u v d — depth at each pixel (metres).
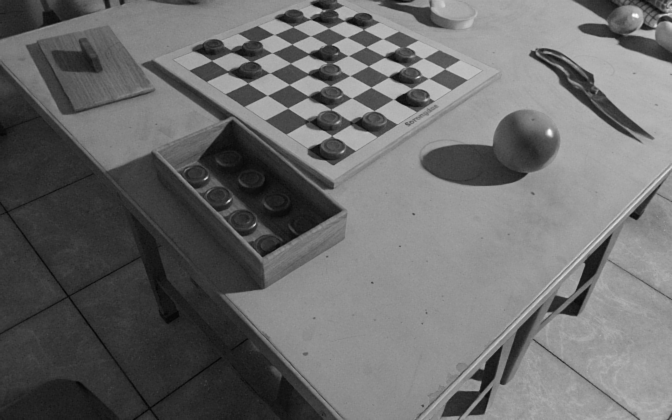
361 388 0.432
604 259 1.218
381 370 0.444
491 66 0.800
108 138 0.636
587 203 0.600
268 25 0.832
